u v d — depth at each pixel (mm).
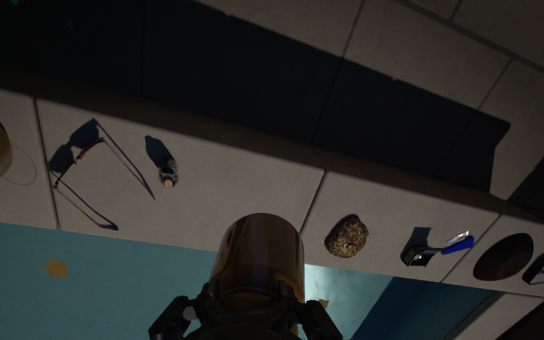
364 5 842
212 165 619
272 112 992
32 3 730
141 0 766
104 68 846
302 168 654
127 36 807
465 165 1244
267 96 957
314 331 205
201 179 635
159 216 679
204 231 724
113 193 626
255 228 339
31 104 504
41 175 580
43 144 561
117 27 792
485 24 917
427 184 1073
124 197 636
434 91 1027
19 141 536
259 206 701
